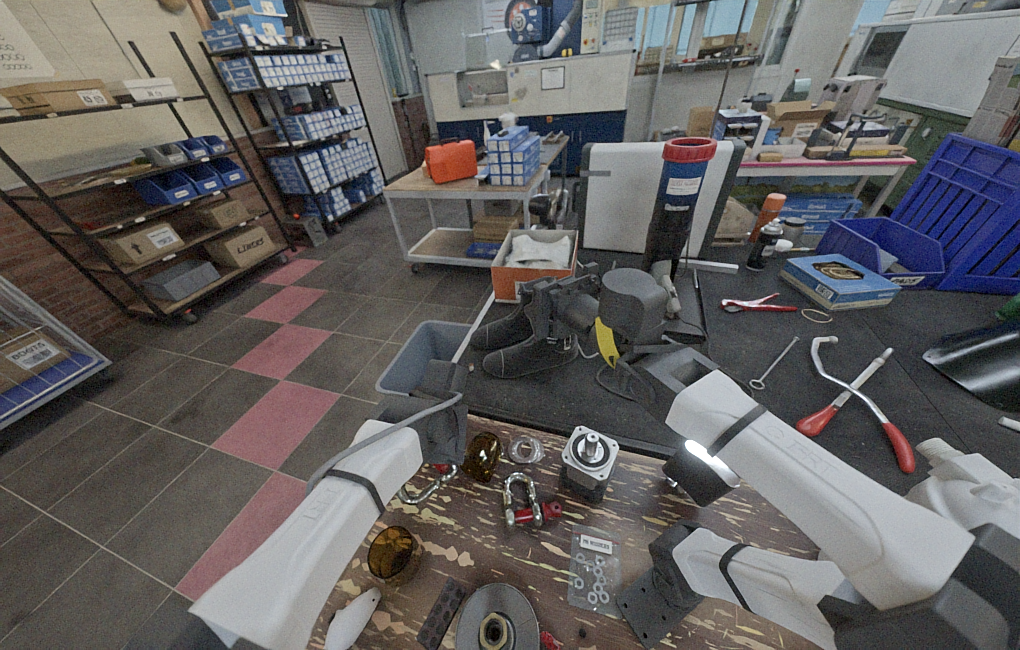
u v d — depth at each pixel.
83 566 1.364
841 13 4.193
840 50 4.387
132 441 1.849
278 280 3.233
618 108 4.215
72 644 1.167
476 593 0.530
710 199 1.176
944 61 2.593
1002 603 0.203
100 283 2.554
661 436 0.749
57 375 2.092
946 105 2.524
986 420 0.707
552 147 3.129
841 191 2.481
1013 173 0.890
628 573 0.552
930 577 0.195
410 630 0.522
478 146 5.111
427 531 0.632
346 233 4.054
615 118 4.331
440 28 5.629
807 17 4.300
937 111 2.622
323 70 3.569
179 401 2.060
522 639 0.488
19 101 1.991
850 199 2.312
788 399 0.793
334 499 0.266
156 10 2.855
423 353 1.454
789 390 0.812
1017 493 0.326
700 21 4.614
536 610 0.526
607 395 0.852
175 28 2.986
